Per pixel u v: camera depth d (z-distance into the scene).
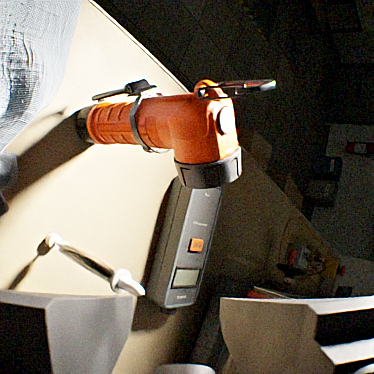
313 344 0.057
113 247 0.295
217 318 0.392
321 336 0.057
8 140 0.177
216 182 0.177
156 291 0.324
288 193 1.596
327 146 3.576
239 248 0.491
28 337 0.056
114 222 0.293
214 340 0.381
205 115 0.160
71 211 0.255
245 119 2.094
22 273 0.224
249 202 0.496
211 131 0.165
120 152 0.288
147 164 0.317
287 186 1.572
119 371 0.317
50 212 0.240
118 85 0.275
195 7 1.564
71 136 0.246
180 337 0.400
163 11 1.393
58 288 0.251
